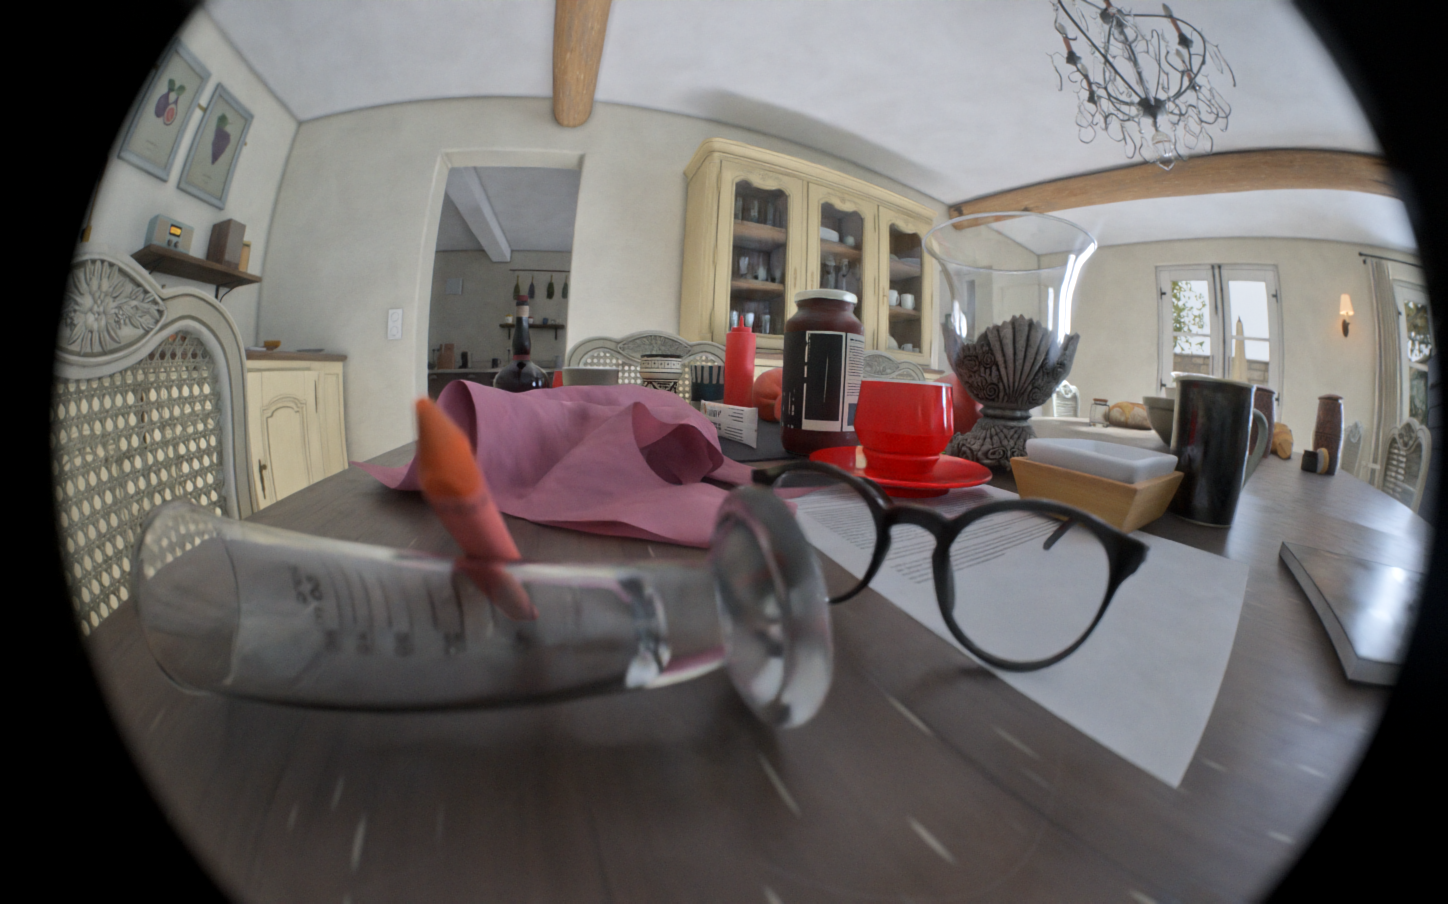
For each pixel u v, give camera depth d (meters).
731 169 1.761
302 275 1.250
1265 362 3.798
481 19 0.937
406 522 0.174
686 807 0.058
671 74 1.598
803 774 0.067
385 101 1.218
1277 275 1.225
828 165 2.411
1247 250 1.444
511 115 1.599
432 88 1.284
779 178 1.866
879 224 2.153
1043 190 2.136
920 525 0.111
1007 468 0.355
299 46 0.479
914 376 1.318
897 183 2.664
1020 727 0.071
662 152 1.983
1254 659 0.053
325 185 1.200
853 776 0.066
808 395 0.383
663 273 2.107
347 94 1.002
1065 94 1.213
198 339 0.132
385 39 0.789
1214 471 0.173
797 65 1.514
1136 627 0.098
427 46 0.968
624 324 2.066
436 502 0.056
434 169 1.492
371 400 1.556
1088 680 0.080
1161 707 0.059
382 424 1.598
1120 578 0.077
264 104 0.594
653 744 0.074
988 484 0.322
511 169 2.711
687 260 2.039
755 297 2.257
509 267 4.926
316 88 0.814
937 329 2.991
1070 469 0.207
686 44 1.369
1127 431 1.053
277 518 0.136
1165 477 0.180
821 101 1.807
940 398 0.275
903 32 1.167
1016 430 0.371
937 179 2.518
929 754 0.069
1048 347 0.318
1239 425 0.156
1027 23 0.873
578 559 0.164
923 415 0.273
